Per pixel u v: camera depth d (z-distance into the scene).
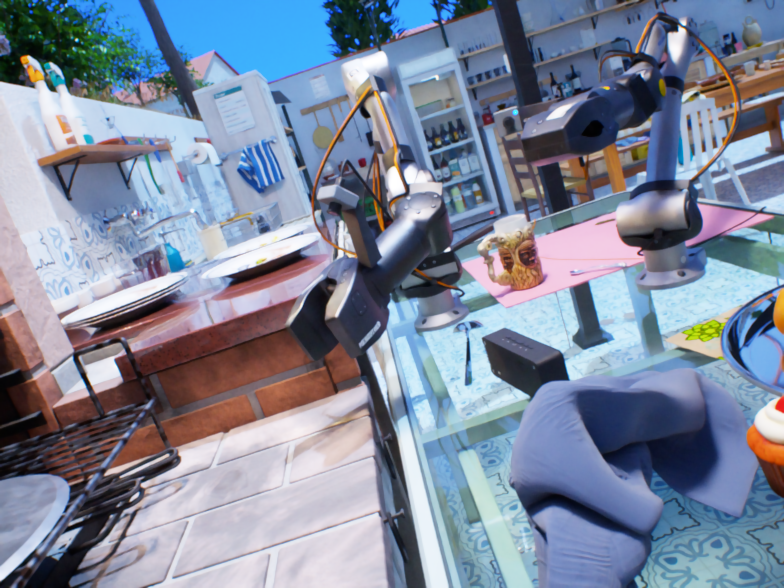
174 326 0.982
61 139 1.751
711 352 0.731
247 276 1.242
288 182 4.309
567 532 0.422
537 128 0.754
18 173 1.706
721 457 0.543
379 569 0.525
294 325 0.762
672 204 0.935
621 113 0.834
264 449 0.838
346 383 0.944
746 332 0.735
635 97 0.878
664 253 0.966
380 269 0.791
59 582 0.642
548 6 6.515
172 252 2.342
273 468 0.770
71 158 1.798
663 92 0.930
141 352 0.900
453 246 1.585
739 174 4.863
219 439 0.916
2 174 1.703
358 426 0.807
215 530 0.671
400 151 0.900
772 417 0.469
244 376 0.926
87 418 0.924
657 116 1.026
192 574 0.610
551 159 0.755
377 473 0.691
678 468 0.547
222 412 0.937
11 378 0.898
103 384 0.947
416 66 5.981
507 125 0.893
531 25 6.379
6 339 0.889
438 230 0.848
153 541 0.690
